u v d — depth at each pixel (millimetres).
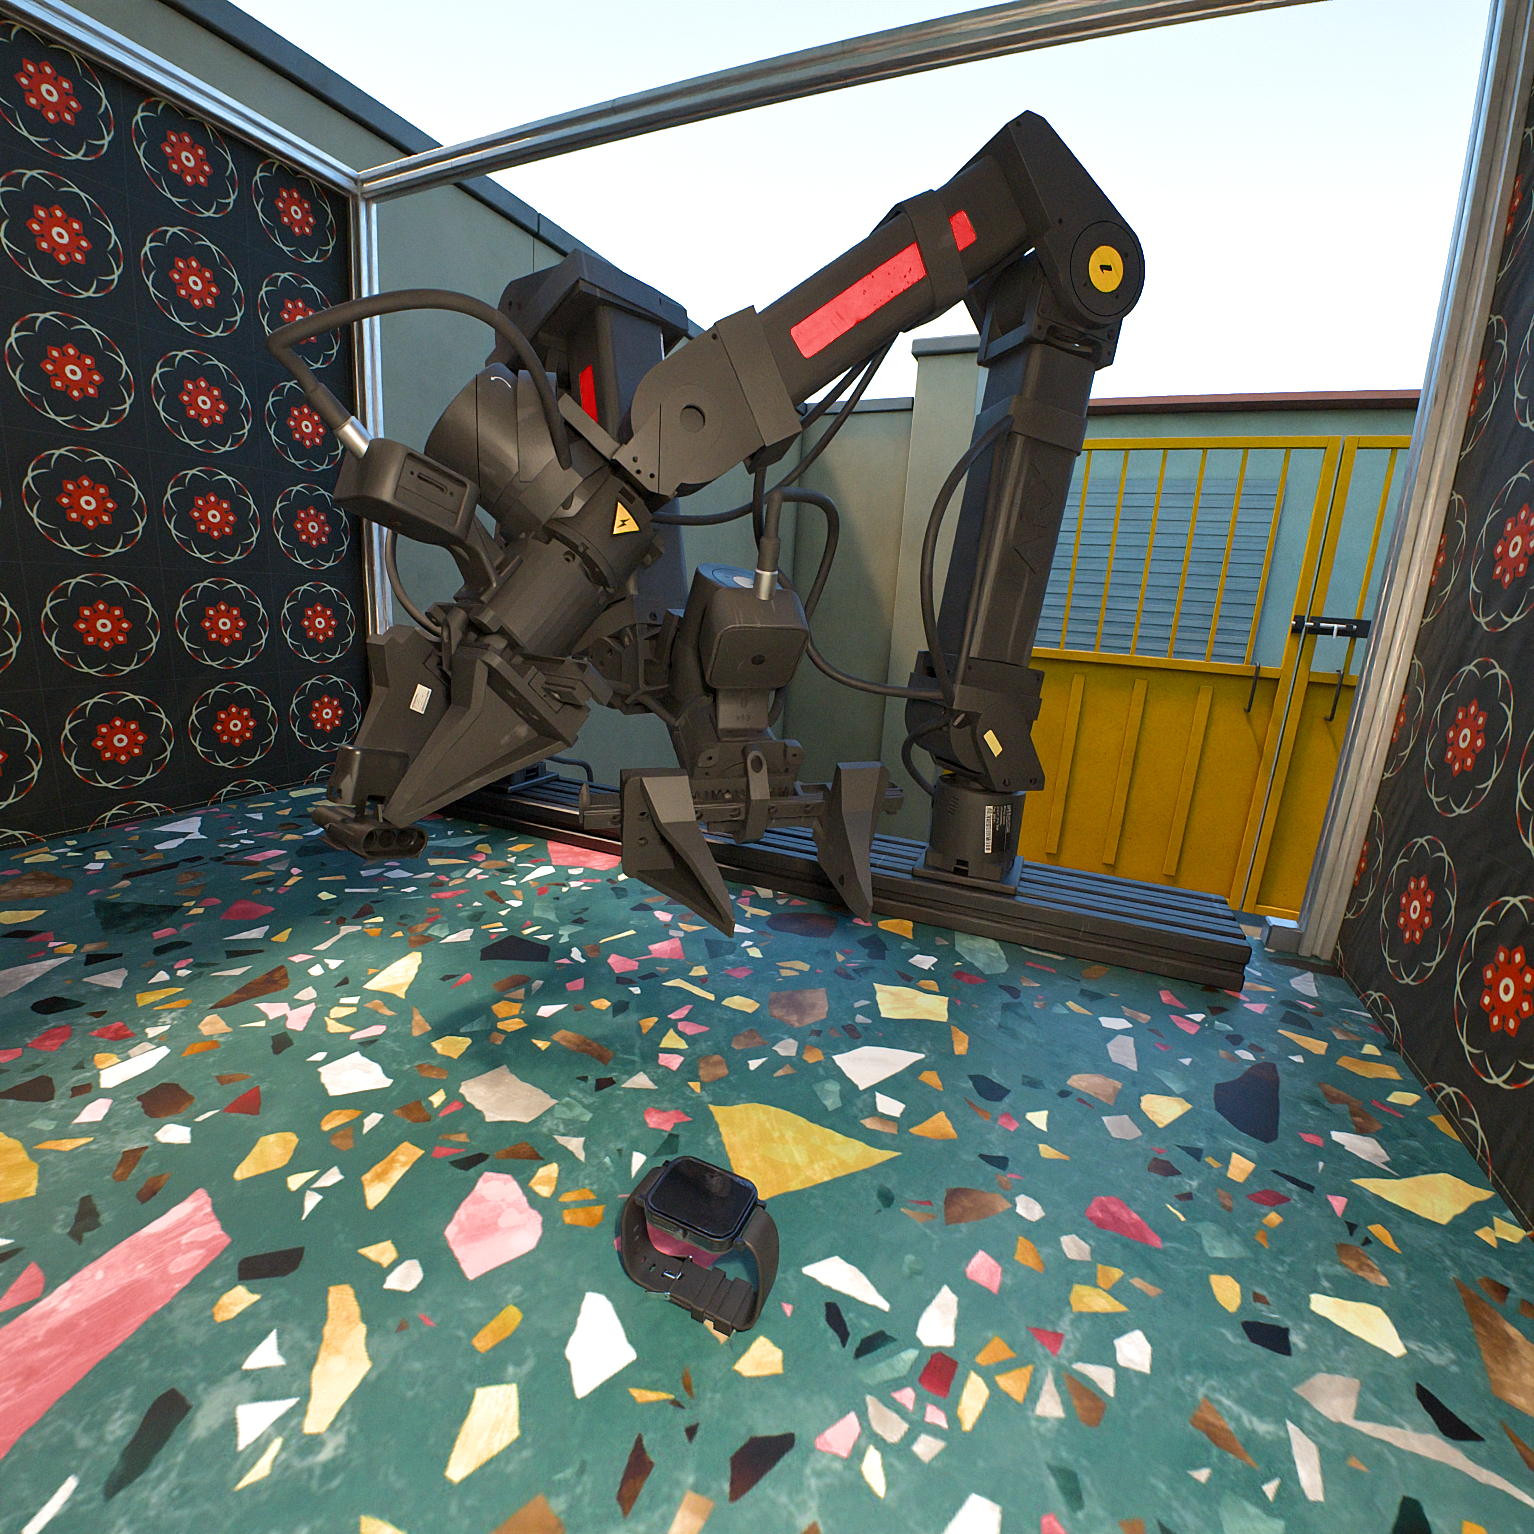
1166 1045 358
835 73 475
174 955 384
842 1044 346
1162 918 441
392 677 349
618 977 395
